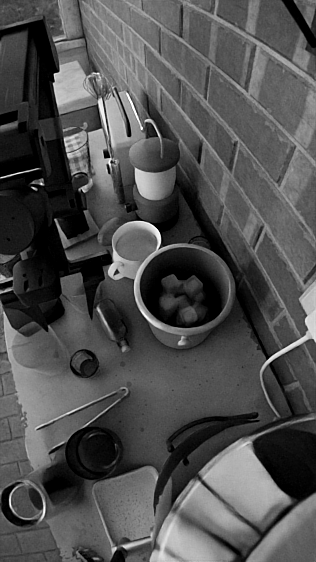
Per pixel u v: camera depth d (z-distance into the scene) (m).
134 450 0.457
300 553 0.075
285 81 0.256
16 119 0.309
